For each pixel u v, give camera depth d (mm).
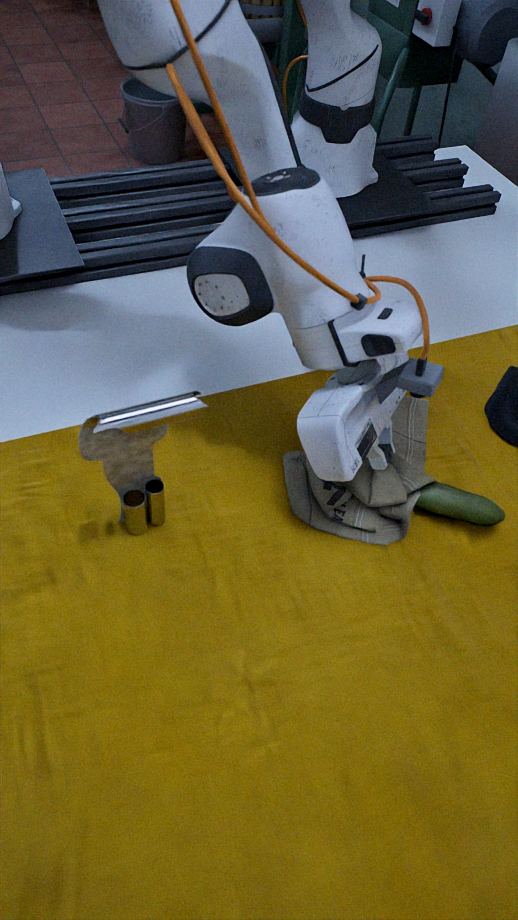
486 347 980
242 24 573
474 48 1602
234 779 573
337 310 627
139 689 617
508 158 1515
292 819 556
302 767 583
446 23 1604
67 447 797
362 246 1132
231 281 643
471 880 538
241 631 661
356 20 979
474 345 981
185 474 784
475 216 1219
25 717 593
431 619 686
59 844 532
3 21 3610
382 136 2712
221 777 573
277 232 595
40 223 1019
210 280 658
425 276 1088
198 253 663
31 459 781
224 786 569
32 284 976
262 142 672
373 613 685
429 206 1143
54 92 3084
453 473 817
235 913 511
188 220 1117
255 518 751
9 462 776
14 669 620
